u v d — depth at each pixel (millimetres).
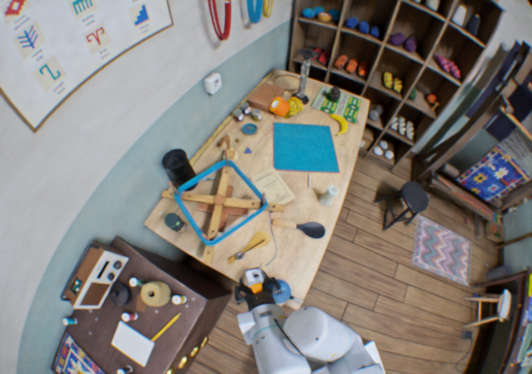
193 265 1504
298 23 1200
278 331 370
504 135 1037
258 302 475
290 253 786
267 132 1077
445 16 621
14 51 146
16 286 286
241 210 847
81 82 345
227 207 853
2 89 163
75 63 303
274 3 907
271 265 764
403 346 1144
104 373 425
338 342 314
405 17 938
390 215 1697
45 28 183
